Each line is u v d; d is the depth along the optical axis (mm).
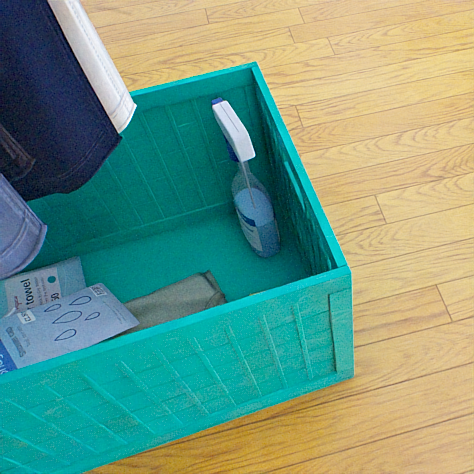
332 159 1037
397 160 1030
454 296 859
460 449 726
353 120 1097
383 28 1271
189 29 1294
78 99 431
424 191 984
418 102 1121
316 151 1051
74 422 606
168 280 879
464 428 742
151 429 697
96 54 459
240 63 1214
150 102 723
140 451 732
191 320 516
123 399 599
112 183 817
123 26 1311
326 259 632
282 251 904
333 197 983
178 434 730
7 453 610
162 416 674
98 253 915
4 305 827
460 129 1072
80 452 678
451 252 907
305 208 651
